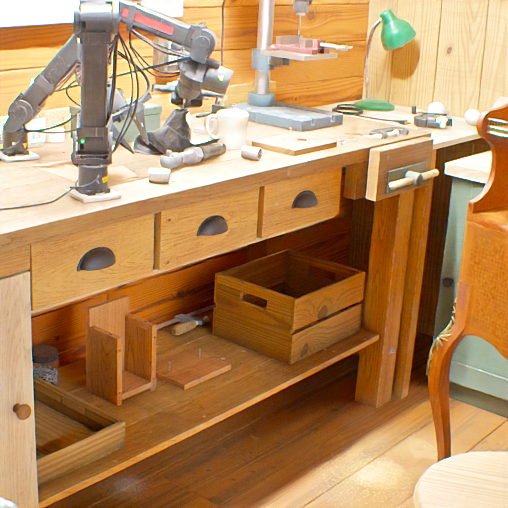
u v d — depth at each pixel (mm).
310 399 3146
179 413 2462
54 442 2266
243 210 2301
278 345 2793
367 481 2672
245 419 2991
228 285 2869
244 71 3102
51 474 2108
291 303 2728
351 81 3596
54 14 2409
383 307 3002
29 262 1827
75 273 1926
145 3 2645
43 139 2392
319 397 3163
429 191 2967
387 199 2908
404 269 3013
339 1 3413
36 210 1866
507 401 3059
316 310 2817
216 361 2738
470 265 2121
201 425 2416
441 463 1578
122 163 2272
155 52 2754
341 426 2979
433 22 3413
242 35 3050
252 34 3087
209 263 3204
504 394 3007
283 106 2946
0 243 1721
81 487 2122
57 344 2753
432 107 3331
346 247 3853
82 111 1900
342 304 2924
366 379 3104
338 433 2937
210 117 2475
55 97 2526
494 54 3289
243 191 2283
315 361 2813
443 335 2193
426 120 3149
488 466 1573
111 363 2454
